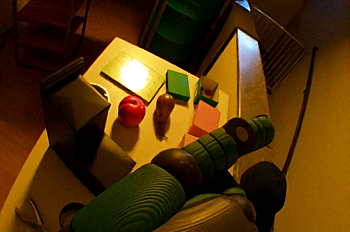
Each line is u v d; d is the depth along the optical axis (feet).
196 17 5.306
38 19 3.587
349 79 4.558
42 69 4.669
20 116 3.914
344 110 4.503
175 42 5.901
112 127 2.011
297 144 6.071
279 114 7.723
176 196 0.224
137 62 2.596
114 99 2.198
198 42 6.229
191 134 2.327
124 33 6.940
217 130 0.306
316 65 6.325
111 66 2.385
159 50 6.205
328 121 5.030
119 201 0.200
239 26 4.323
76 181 1.590
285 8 8.877
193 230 0.192
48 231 1.242
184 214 0.212
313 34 6.944
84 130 1.176
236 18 4.676
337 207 3.629
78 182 1.593
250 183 1.875
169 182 0.230
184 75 2.752
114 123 2.044
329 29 5.951
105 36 6.473
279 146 6.970
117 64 2.440
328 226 3.622
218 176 0.300
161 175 0.234
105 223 0.181
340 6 5.422
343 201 3.531
